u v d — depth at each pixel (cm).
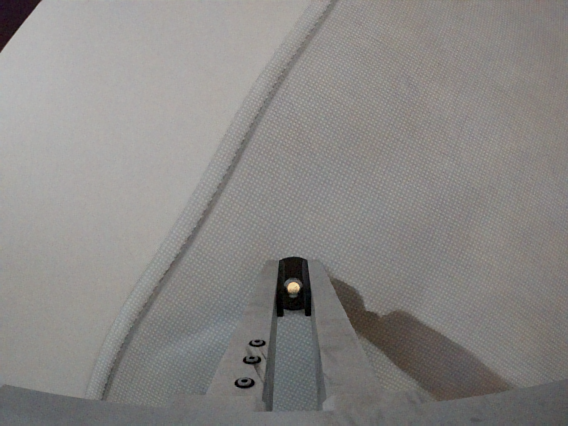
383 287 18.2
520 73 19.4
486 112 19.2
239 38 20.0
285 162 19.0
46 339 18.2
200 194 18.9
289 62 19.7
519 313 17.8
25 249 18.9
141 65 20.0
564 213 18.4
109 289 18.5
